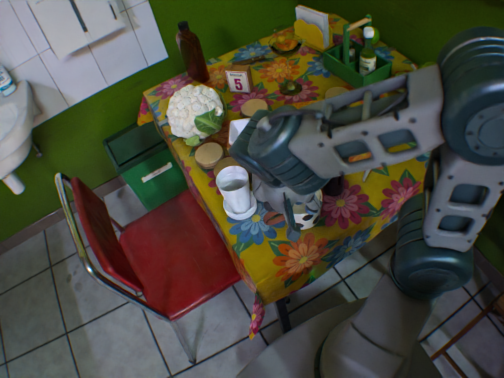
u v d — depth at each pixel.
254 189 0.611
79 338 1.501
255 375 0.567
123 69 1.552
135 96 1.684
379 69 1.009
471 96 0.238
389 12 1.206
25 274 1.755
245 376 0.568
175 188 1.817
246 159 0.446
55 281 1.703
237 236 0.831
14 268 1.790
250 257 0.795
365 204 0.824
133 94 1.672
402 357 0.468
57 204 1.862
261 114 0.459
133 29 1.447
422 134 0.298
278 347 0.590
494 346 1.176
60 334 1.522
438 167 0.389
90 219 0.908
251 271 0.774
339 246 0.826
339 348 0.496
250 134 0.454
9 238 1.820
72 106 1.548
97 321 1.543
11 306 1.646
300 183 0.400
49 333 1.531
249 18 1.685
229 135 0.957
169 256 1.166
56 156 1.672
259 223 0.842
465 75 0.248
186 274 1.118
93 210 0.978
